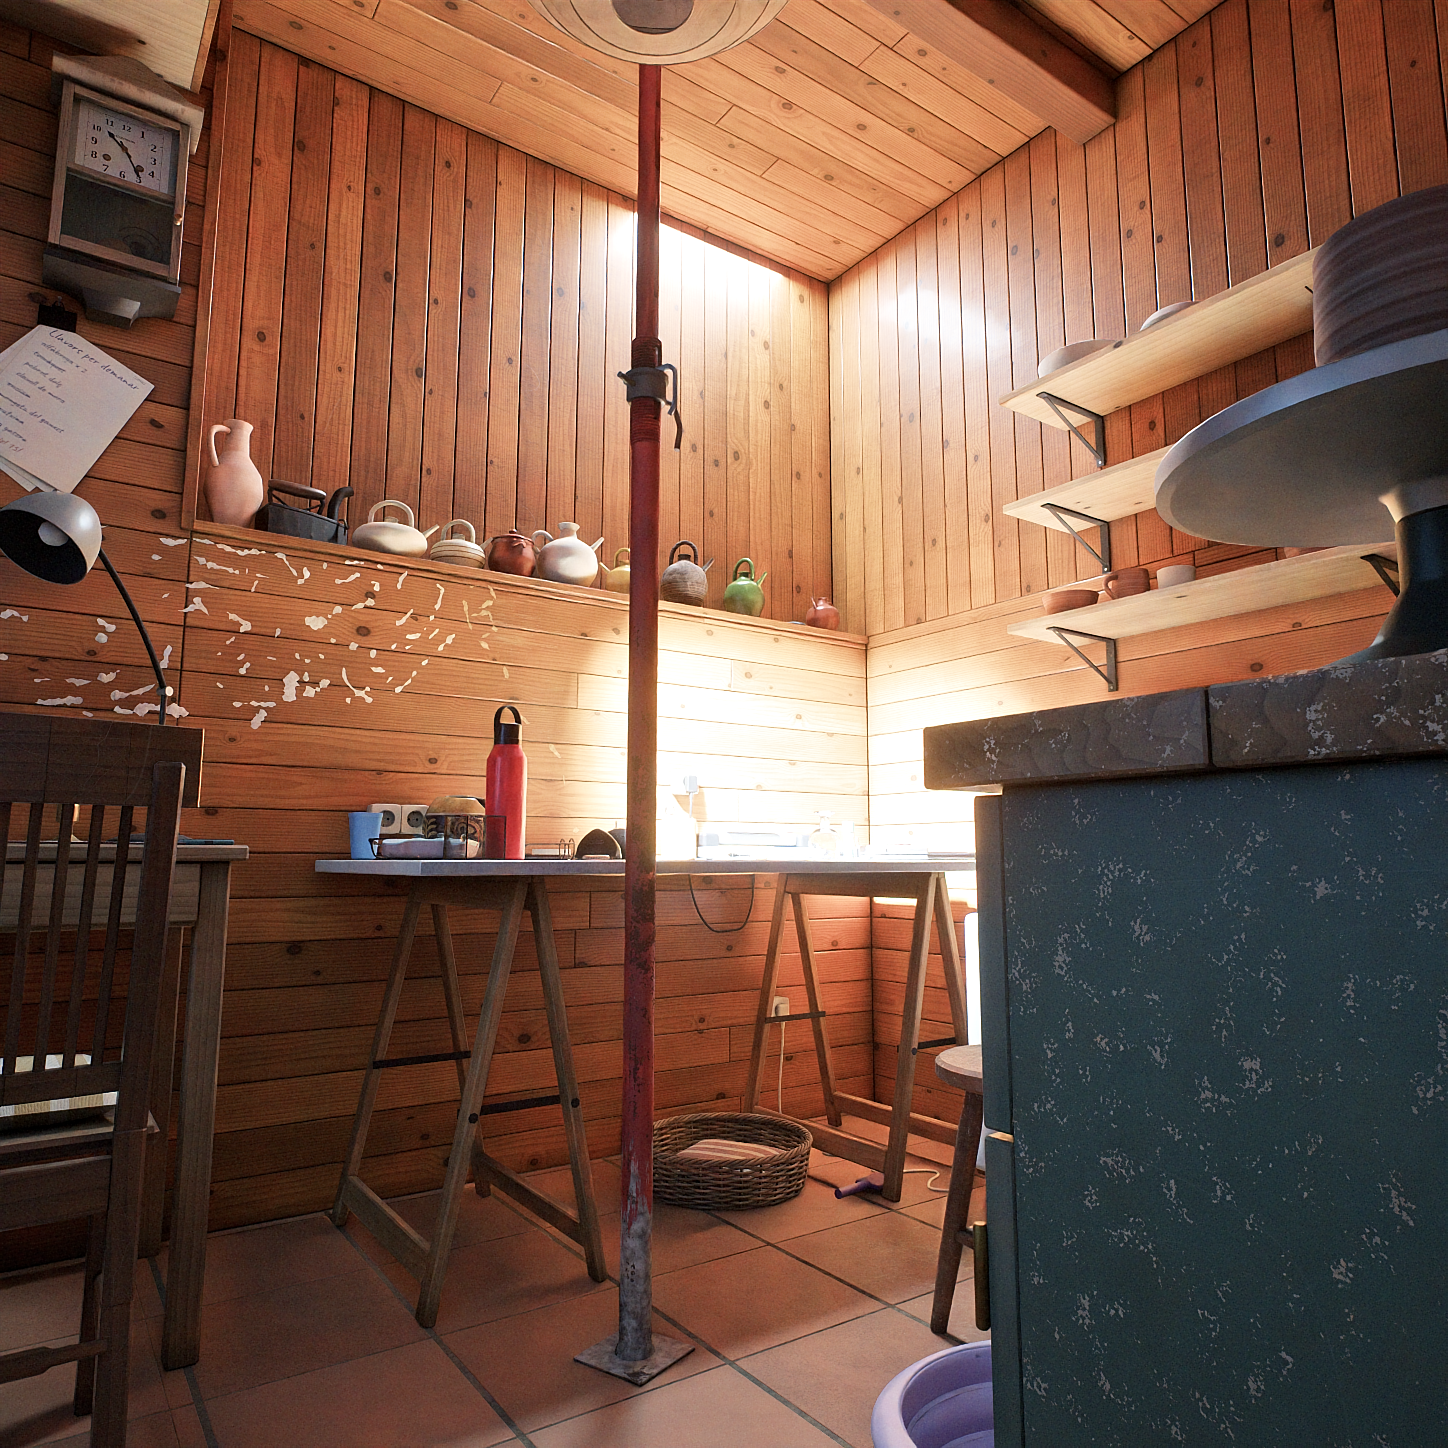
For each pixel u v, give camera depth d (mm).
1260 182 2253
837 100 2665
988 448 2850
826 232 3225
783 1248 1913
